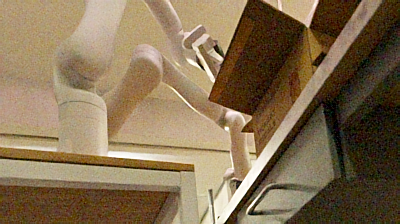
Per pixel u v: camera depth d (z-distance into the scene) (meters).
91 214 0.841
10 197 0.686
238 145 1.333
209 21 2.847
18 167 0.582
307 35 0.675
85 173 0.641
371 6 0.432
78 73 0.819
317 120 0.577
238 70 0.767
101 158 0.662
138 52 1.087
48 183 0.612
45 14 2.472
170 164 0.742
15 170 0.578
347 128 0.567
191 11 2.726
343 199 0.671
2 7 2.358
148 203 0.861
